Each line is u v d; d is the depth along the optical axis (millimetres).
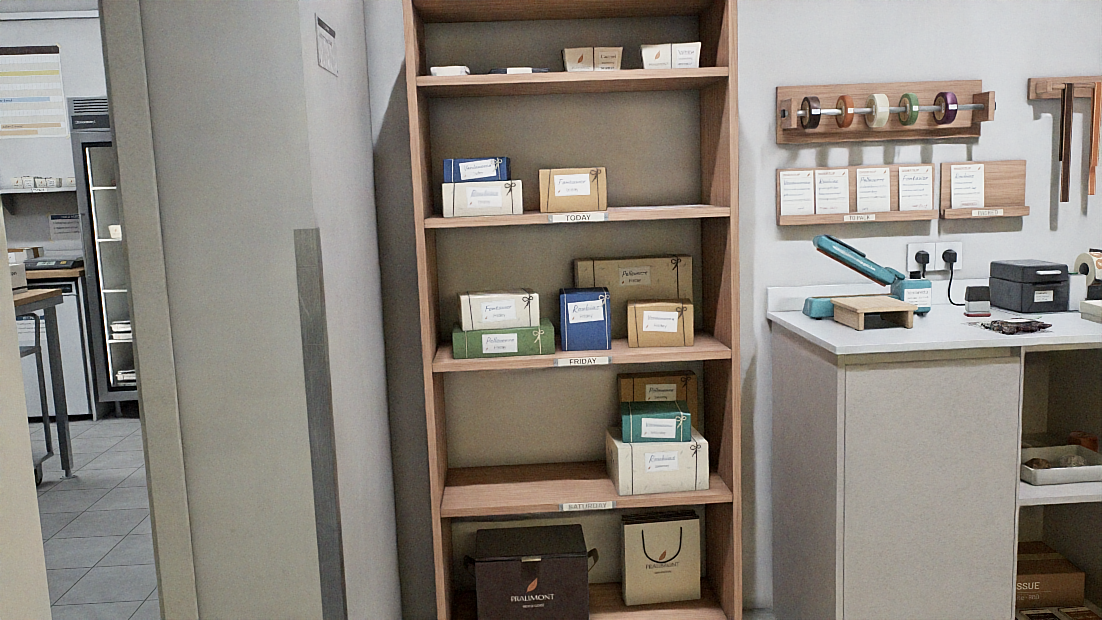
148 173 1686
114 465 4503
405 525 2698
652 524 2558
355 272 2162
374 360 2399
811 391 2320
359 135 2312
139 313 1720
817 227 2636
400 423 2654
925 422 2156
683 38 2527
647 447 2365
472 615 2558
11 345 662
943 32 2577
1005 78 2604
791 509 2534
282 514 1800
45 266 5364
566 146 2552
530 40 2507
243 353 1752
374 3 2489
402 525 2697
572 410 2657
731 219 2258
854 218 2599
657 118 2554
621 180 2572
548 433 2663
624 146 2560
